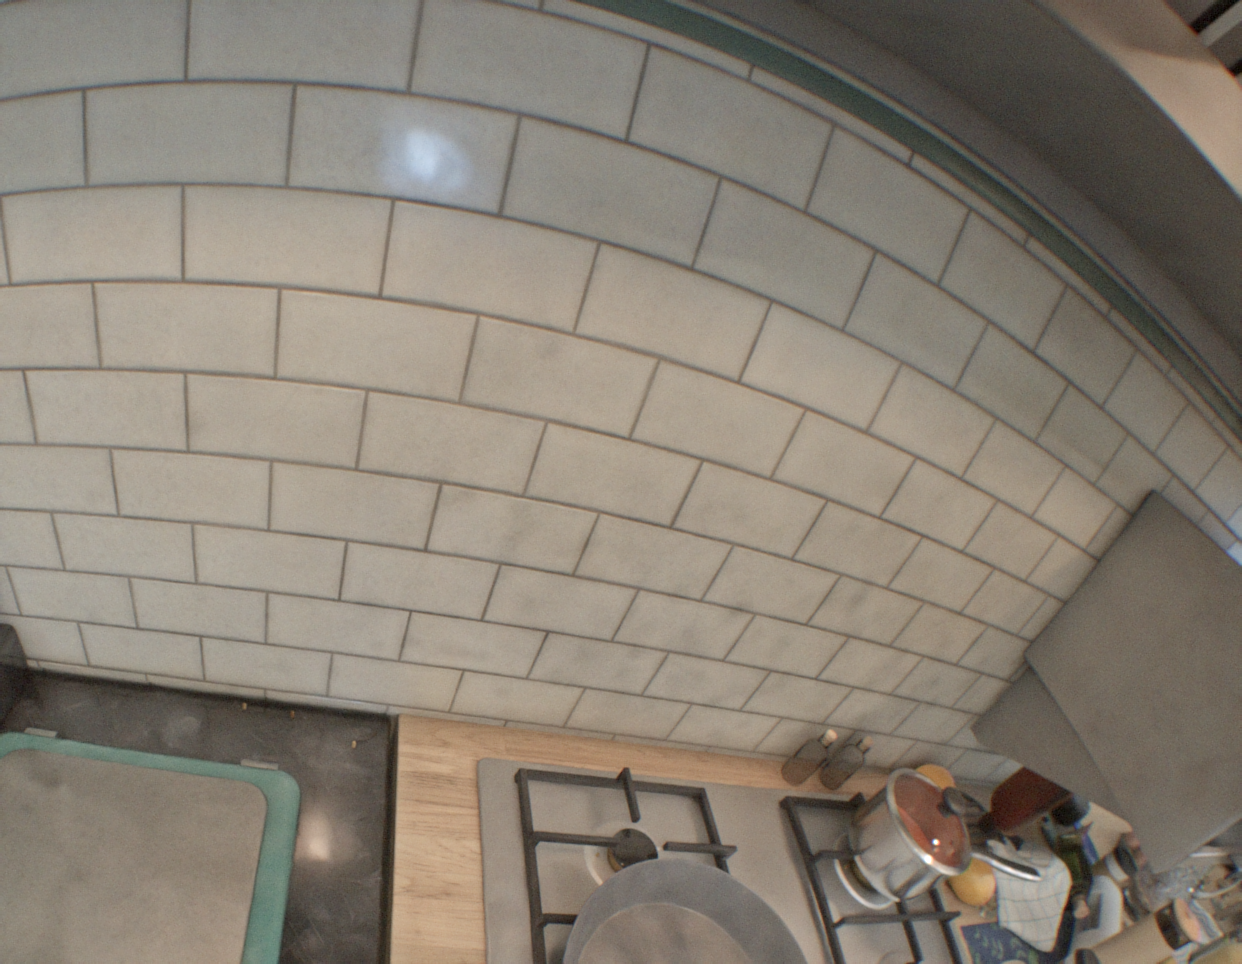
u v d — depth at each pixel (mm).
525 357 434
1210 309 181
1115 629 410
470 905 607
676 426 457
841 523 494
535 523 549
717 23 217
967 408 372
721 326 386
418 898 608
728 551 542
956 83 177
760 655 638
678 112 274
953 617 549
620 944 531
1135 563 376
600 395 448
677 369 420
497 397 462
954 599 530
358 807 685
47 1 236
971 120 198
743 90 249
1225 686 263
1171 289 202
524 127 304
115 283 408
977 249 270
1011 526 443
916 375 368
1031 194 216
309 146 328
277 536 586
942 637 574
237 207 364
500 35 257
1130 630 388
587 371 435
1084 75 97
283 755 722
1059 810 730
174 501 563
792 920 604
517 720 761
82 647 724
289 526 577
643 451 480
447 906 604
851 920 560
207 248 387
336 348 444
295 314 425
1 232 370
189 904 531
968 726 685
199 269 400
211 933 516
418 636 670
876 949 577
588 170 320
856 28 183
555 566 583
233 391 477
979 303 301
